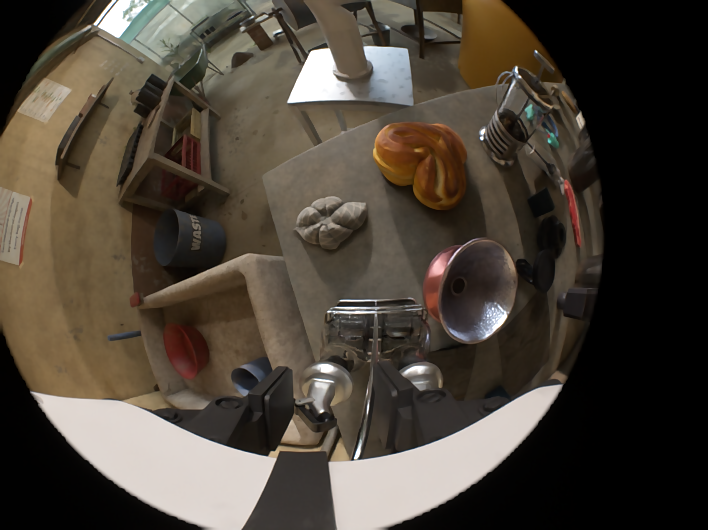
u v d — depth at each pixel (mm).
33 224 291
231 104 1786
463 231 198
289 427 347
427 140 194
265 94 1577
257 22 1409
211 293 659
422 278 215
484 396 109
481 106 185
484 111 183
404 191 244
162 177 1328
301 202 309
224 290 641
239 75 1908
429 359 178
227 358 594
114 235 902
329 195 291
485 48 320
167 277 1218
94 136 787
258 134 1487
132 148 933
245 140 1540
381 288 237
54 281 390
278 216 322
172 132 1734
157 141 1492
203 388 627
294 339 431
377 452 157
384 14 1180
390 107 367
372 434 178
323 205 274
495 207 174
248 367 438
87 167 739
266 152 1407
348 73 396
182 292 528
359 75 384
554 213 97
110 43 644
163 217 1197
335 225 257
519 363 89
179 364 615
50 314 291
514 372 89
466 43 460
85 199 716
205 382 626
